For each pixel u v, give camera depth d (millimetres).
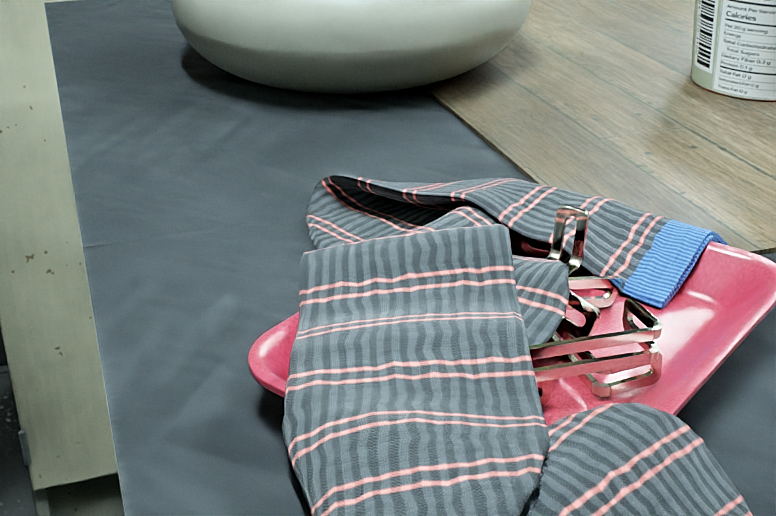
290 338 407
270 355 395
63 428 1283
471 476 314
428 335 375
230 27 694
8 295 1183
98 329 450
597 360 383
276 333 405
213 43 713
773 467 366
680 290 472
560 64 797
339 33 668
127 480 360
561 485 315
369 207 555
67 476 1316
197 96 737
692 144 643
